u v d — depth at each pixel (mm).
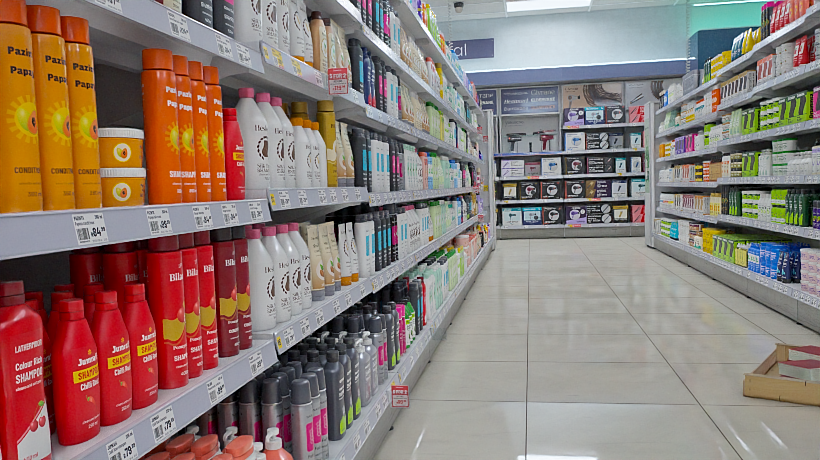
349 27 2308
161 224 1021
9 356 757
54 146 839
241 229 1370
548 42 10768
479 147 8595
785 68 4115
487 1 9888
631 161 10094
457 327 4049
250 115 1480
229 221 1248
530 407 2559
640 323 3990
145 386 1019
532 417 2449
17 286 775
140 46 1208
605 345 3485
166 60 1101
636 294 5005
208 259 1225
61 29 880
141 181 1021
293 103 2024
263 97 1578
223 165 1282
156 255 1098
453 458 2104
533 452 2130
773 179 4255
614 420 2390
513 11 10472
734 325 3853
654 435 2238
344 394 1811
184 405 1080
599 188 10209
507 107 10709
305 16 1846
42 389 804
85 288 1028
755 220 4619
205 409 1139
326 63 1957
